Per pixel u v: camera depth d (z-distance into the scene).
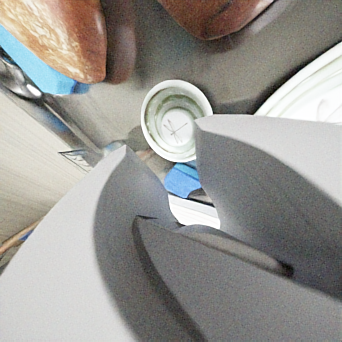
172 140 0.126
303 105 0.057
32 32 0.065
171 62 0.076
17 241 0.196
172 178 0.171
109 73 0.107
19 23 0.061
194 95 0.069
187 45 0.066
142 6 0.063
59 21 0.062
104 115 0.167
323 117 0.057
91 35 0.073
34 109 0.210
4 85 0.180
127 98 0.119
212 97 0.080
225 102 0.078
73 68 0.086
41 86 0.151
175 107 0.092
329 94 0.050
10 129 0.200
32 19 0.060
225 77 0.068
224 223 0.059
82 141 0.283
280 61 0.054
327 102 0.052
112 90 0.121
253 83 0.064
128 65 0.092
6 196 0.204
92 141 0.288
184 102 0.084
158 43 0.071
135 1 0.062
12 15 0.059
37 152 0.231
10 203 0.208
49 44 0.071
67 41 0.070
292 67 0.054
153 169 0.233
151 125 0.118
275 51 0.052
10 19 0.060
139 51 0.080
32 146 0.224
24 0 0.054
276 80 0.059
